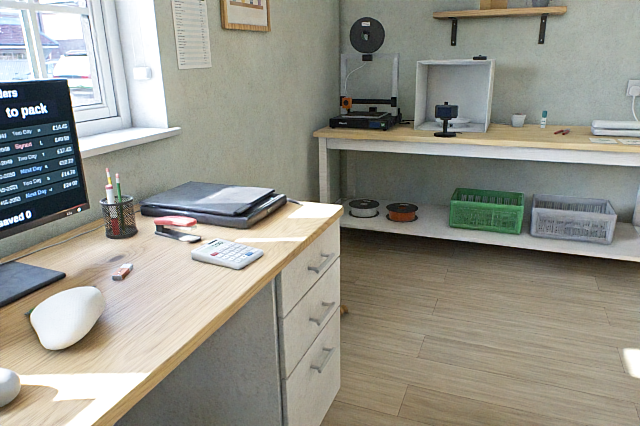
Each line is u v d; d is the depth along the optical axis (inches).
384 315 90.68
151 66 65.94
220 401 53.34
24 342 32.23
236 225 52.20
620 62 106.54
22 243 49.22
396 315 90.60
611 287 99.64
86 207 46.74
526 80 114.49
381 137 105.41
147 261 44.57
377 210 125.57
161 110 67.52
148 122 68.99
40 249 47.57
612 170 113.45
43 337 30.87
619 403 67.16
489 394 69.39
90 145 56.18
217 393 53.13
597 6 105.05
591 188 116.26
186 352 31.91
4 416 25.60
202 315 35.16
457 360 77.13
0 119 38.24
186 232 51.68
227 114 81.78
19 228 40.75
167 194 59.06
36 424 25.00
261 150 94.15
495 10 104.84
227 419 53.79
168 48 66.52
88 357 30.49
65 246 48.48
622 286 99.97
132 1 63.98
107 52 65.37
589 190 116.55
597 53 107.62
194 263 43.96
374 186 136.83
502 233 108.29
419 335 84.10
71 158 44.57
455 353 78.92
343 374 74.29
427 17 118.40
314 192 122.21
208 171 78.31
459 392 69.91
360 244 124.35
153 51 65.10
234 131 84.37
